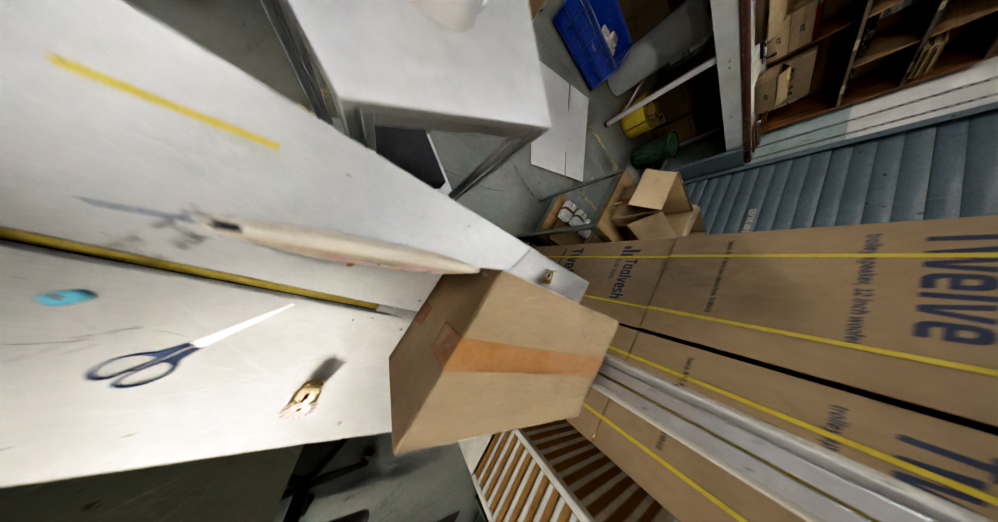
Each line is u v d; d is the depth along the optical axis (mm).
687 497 384
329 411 307
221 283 229
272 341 259
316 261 270
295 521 717
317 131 250
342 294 292
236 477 438
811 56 1239
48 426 184
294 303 264
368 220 295
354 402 325
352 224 285
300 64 466
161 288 205
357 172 279
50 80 161
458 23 281
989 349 274
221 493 407
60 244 179
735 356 501
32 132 160
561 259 1027
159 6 549
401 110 276
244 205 227
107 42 171
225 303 231
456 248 381
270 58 670
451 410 203
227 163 216
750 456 233
